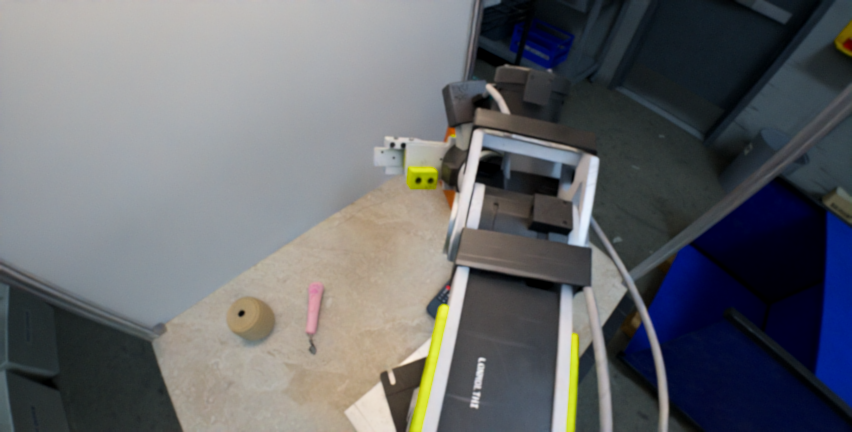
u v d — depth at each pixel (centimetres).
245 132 43.8
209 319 56.6
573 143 17.8
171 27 28.8
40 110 24.1
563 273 14.7
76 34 23.0
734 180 179.8
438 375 13.1
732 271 138.0
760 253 122.5
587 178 16.8
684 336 85.1
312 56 43.4
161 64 30.4
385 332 57.3
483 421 12.3
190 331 54.9
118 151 32.4
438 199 76.4
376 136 65.2
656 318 125.9
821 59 133.9
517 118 18.7
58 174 28.6
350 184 69.8
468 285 15.6
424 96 67.2
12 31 19.1
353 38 46.0
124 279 43.0
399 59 55.3
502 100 21.0
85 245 35.4
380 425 47.0
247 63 37.5
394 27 49.7
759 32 160.9
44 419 86.9
